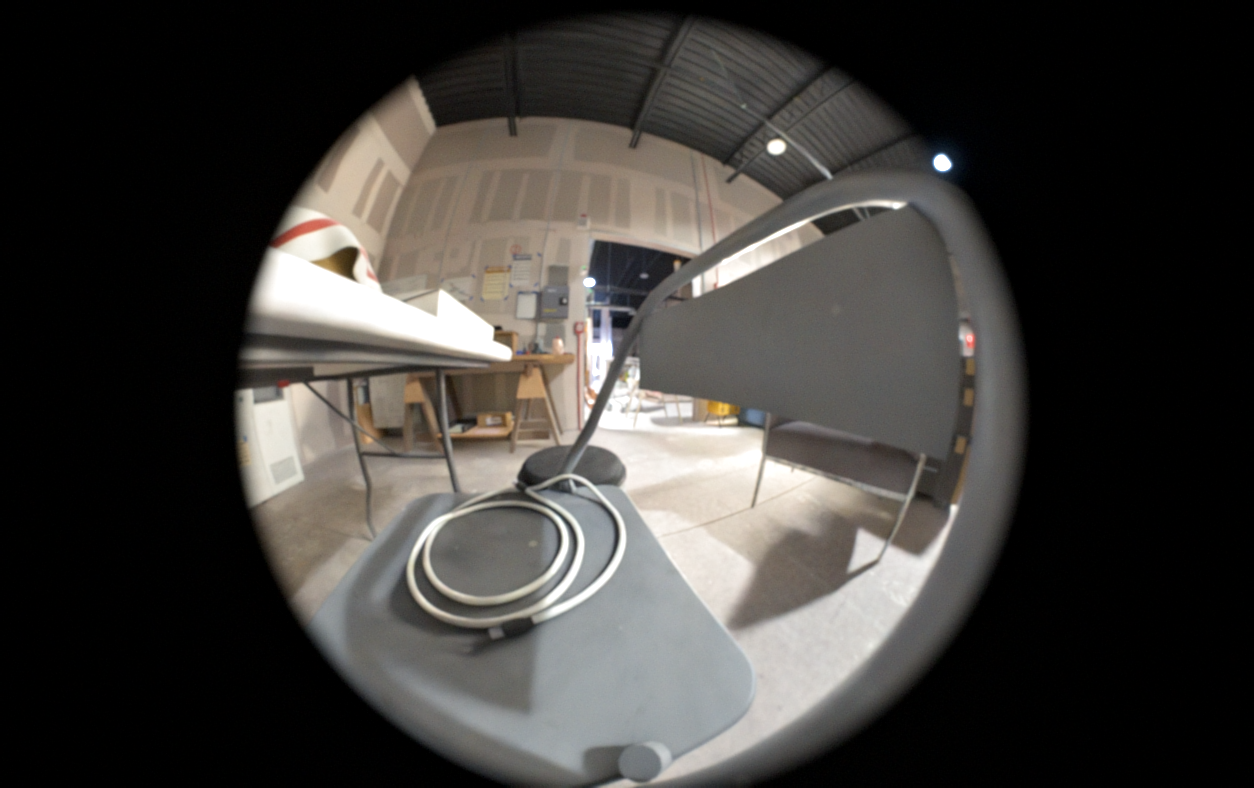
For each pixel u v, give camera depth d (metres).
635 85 1.008
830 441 0.633
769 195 2.796
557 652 0.091
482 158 1.386
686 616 0.126
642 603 0.142
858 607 0.275
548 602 0.130
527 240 1.902
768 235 0.123
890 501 0.673
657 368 0.309
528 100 1.041
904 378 0.052
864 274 0.062
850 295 0.074
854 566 0.423
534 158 1.625
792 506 0.887
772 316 0.135
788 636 0.292
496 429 1.627
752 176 2.516
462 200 1.495
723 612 0.421
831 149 1.200
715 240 2.587
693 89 1.004
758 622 0.363
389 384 1.431
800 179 2.169
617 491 0.340
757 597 0.447
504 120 1.243
